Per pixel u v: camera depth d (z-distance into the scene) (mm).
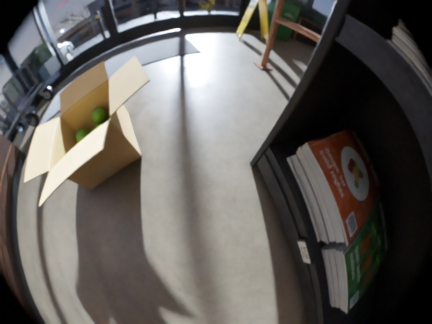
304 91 145
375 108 158
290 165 259
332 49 75
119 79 278
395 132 110
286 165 268
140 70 256
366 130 212
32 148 152
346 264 114
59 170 160
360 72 105
